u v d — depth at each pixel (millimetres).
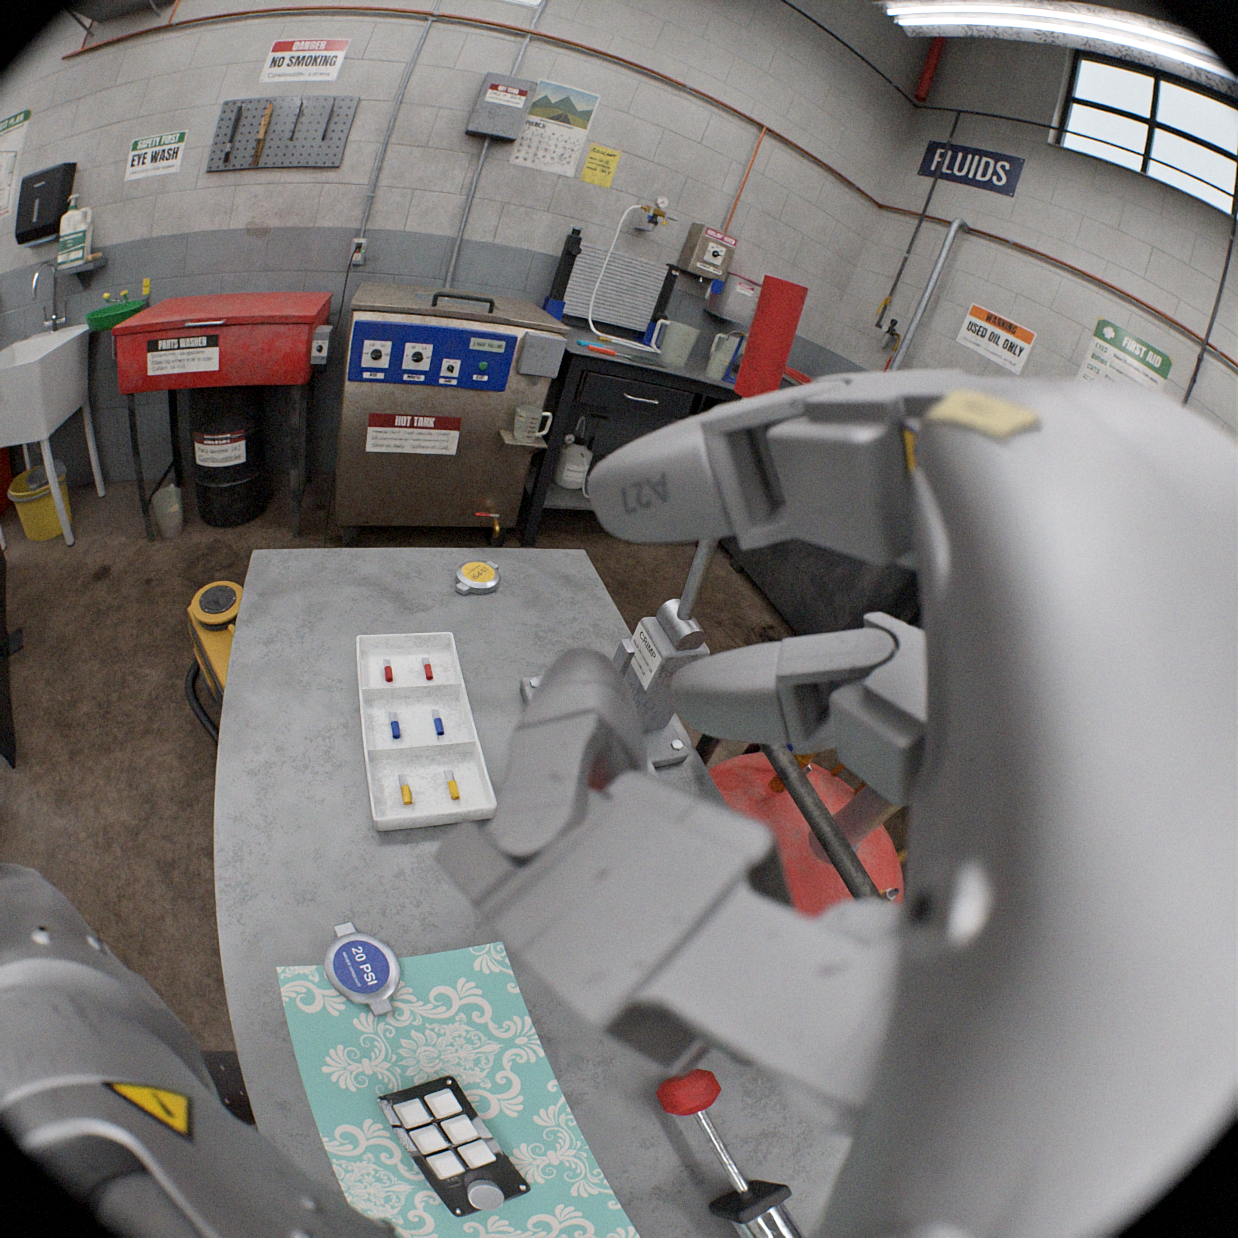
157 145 807
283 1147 127
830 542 77
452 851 57
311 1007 220
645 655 450
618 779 63
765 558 2471
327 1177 122
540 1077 235
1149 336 1077
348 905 292
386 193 1513
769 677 114
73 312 1052
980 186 1593
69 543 1280
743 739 124
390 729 421
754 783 666
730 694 119
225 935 230
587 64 1342
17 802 598
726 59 1426
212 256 1326
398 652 491
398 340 1421
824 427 69
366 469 1708
